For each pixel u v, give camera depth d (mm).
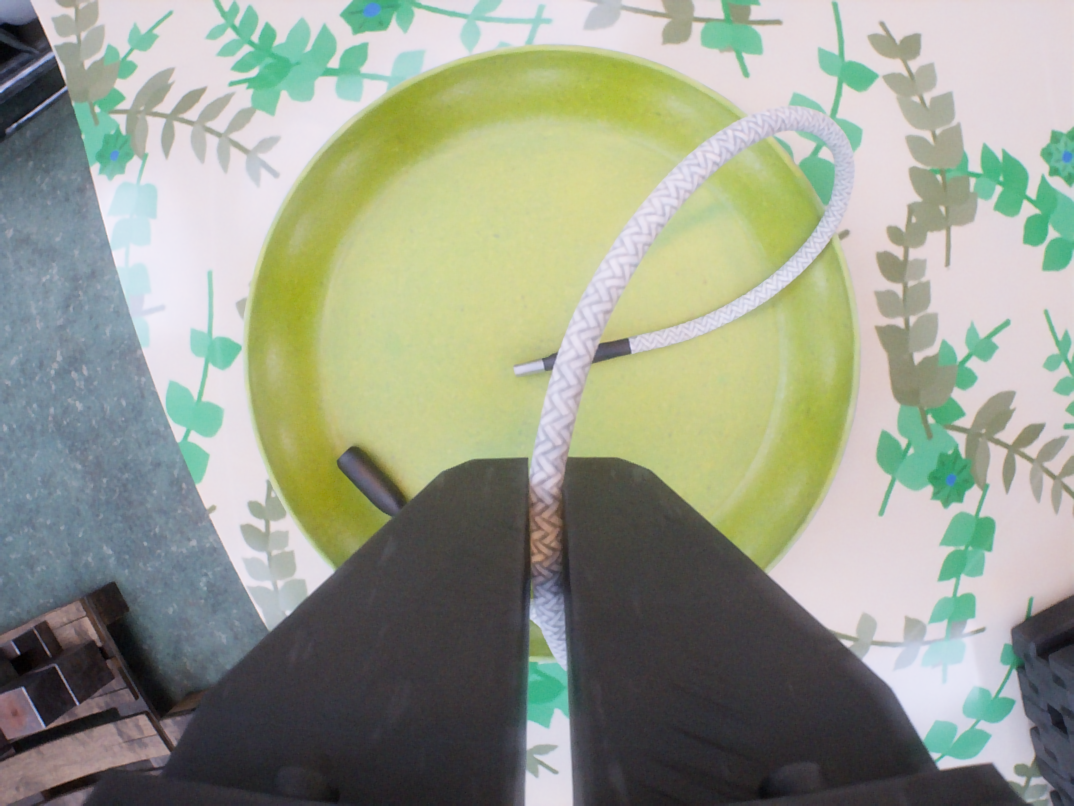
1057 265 192
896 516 209
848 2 186
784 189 176
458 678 57
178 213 213
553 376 96
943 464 205
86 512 1213
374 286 206
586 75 178
